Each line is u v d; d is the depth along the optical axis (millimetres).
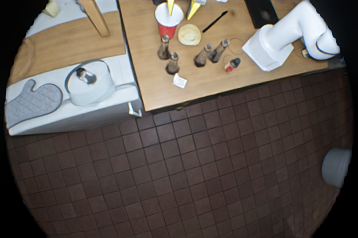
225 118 1478
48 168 1252
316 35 315
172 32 479
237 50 566
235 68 517
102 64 529
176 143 1411
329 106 1669
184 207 1405
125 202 1337
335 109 1686
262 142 1524
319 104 1645
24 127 489
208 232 1430
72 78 514
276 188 1538
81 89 518
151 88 520
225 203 1458
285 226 1551
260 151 1520
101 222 1302
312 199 1608
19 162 1208
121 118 1065
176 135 1412
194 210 1417
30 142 1234
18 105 459
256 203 1502
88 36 511
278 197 1541
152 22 526
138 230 1343
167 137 1401
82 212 1282
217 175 1455
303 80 1618
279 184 1544
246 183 1491
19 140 1216
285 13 605
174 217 1391
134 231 1338
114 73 534
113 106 565
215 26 557
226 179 1466
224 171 1464
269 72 582
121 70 538
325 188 1643
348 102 1739
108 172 1326
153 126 1387
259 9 573
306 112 1612
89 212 1291
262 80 576
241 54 567
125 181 1343
